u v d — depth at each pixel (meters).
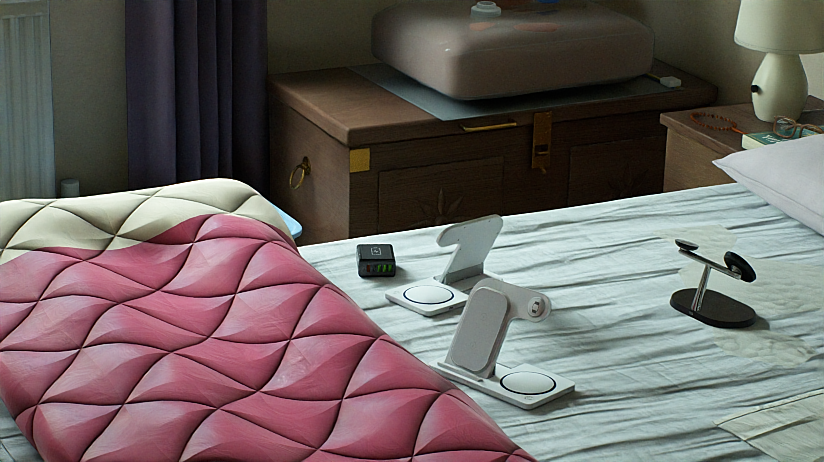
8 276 2.856
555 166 4.422
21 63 4.373
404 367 2.509
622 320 3.007
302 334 2.635
